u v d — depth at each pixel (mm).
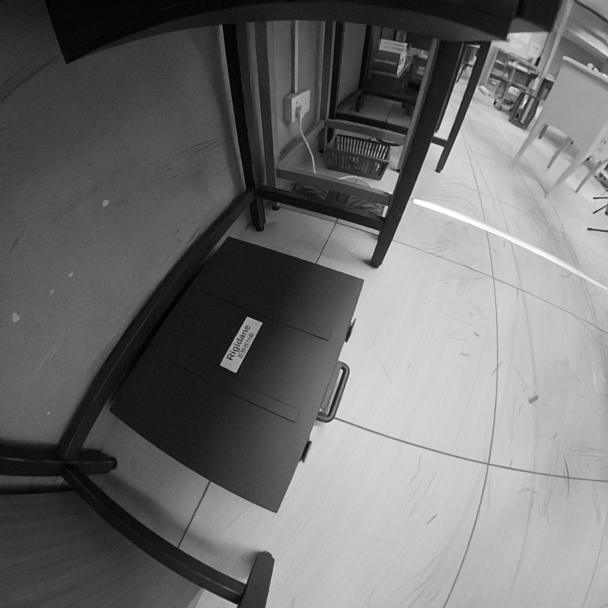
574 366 540
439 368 562
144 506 376
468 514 370
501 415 487
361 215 599
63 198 248
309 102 803
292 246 769
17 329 226
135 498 382
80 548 191
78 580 132
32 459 212
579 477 357
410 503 399
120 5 79
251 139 534
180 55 303
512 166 1219
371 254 759
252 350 441
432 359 575
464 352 583
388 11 77
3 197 165
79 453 333
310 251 759
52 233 249
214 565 323
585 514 290
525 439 446
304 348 446
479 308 657
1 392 203
